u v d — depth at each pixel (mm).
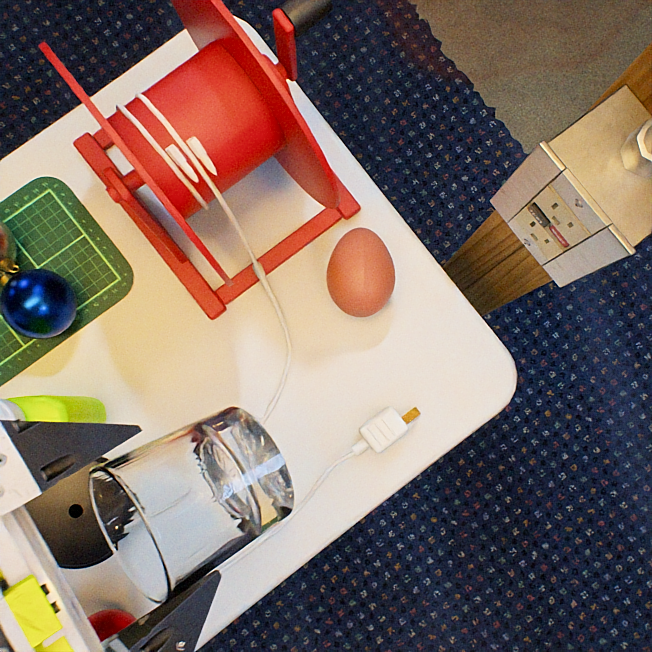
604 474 1451
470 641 1427
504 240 712
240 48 532
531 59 1512
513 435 1455
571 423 1457
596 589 1435
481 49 1513
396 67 1506
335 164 740
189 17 621
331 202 618
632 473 1451
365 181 740
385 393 724
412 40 1510
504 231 696
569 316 1472
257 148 595
